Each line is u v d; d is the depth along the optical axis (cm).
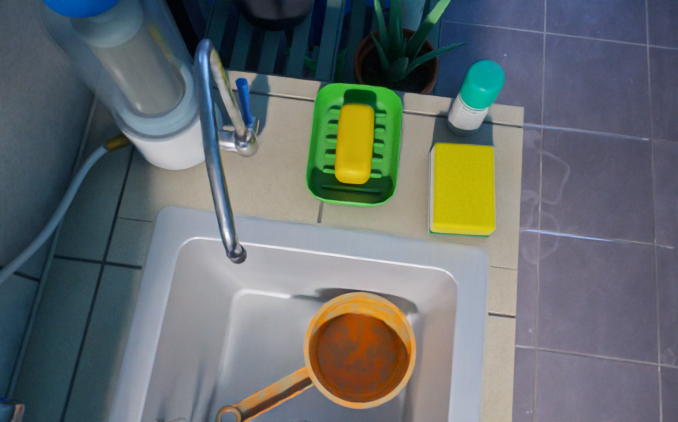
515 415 130.4
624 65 158.6
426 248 54.3
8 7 43.0
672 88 156.8
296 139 57.5
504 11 163.0
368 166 53.0
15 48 44.4
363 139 53.5
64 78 52.0
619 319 137.5
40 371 50.3
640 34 161.8
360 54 83.2
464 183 53.0
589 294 139.1
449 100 59.2
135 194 55.3
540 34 161.0
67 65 52.2
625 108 154.6
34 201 49.7
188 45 96.9
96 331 51.4
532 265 141.0
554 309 137.8
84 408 49.4
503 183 56.6
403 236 54.6
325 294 74.2
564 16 163.0
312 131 55.0
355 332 75.7
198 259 59.1
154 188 55.6
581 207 145.8
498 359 51.5
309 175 54.5
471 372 51.0
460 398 50.3
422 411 61.4
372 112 54.7
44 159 50.4
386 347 75.2
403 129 58.1
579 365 134.0
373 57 83.5
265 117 58.1
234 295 76.8
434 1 97.2
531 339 135.6
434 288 60.3
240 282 73.6
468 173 53.4
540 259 141.5
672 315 138.1
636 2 165.0
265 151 57.0
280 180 56.1
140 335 51.3
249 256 58.8
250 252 57.1
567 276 140.3
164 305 52.1
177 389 58.3
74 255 53.4
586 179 148.1
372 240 54.4
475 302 52.8
